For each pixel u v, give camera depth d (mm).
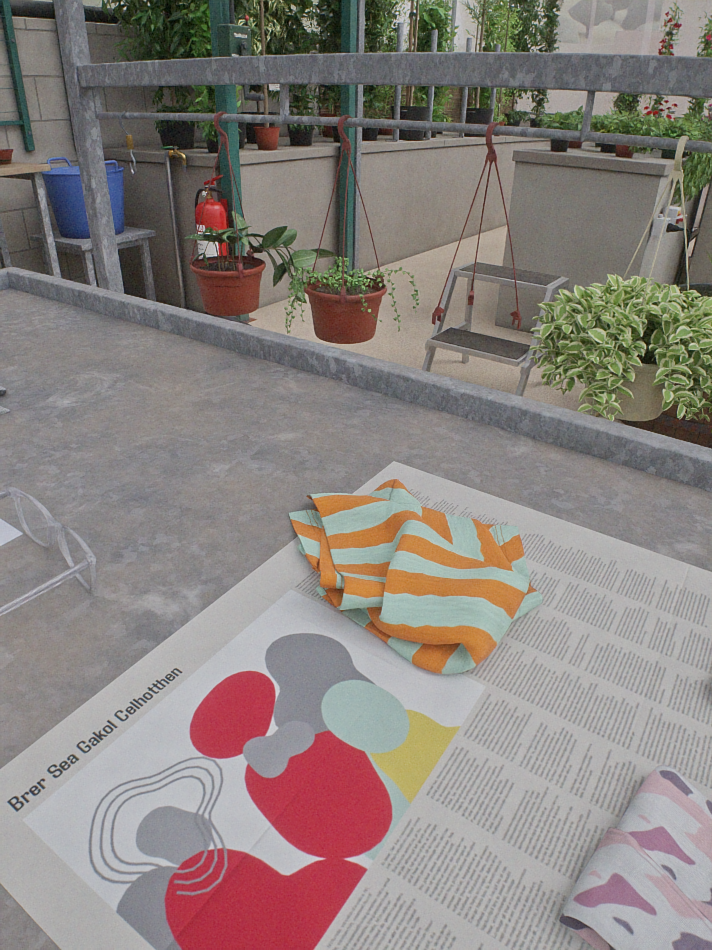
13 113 2881
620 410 768
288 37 3277
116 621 446
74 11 1125
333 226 3818
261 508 572
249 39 2629
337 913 286
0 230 2887
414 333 3188
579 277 2982
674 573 505
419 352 2955
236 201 2973
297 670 412
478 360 2886
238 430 701
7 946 267
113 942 271
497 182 5588
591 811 331
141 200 3293
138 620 447
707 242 3616
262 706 387
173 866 302
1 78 2782
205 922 280
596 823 325
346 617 456
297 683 403
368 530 522
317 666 416
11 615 447
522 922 283
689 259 5018
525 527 556
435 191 4716
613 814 330
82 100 1199
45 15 2846
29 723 370
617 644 437
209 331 926
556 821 327
